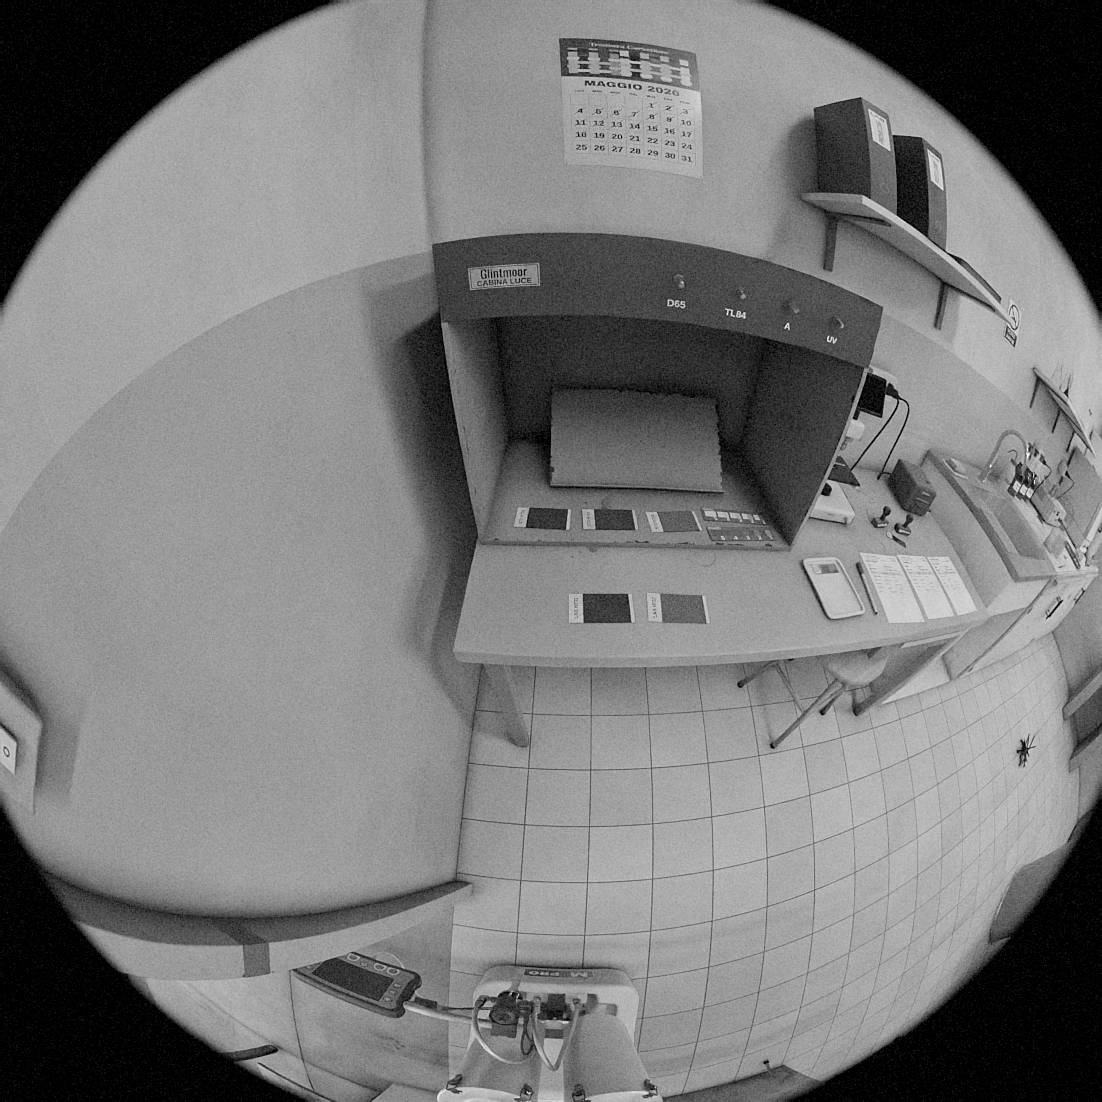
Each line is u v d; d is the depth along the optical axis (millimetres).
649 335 776
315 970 321
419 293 635
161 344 143
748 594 665
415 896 534
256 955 99
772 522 778
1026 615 616
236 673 269
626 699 1287
